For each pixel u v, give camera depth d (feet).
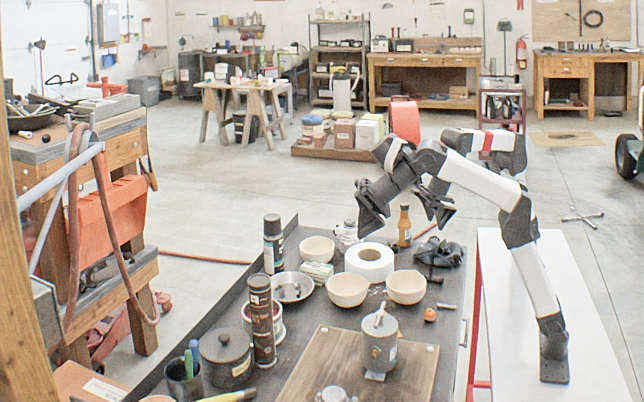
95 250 5.404
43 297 2.245
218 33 26.703
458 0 21.874
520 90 13.050
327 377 2.942
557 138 16.151
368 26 23.495
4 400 1.954
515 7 20.931
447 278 4.220
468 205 11.432
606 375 2.617
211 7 26.846
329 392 2.421
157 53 27.061
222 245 9.909
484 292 3.924
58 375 4.226
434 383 2.868
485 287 3.994
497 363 2.981
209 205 12.034
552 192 11.706
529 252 2.957
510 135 4.203
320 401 2.411
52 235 4.963
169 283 8.363
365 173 14.103
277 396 2.820
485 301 3.785
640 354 5.388
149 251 6.397
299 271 4.332
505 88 13.576
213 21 26.163
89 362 5.153
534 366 2.881
